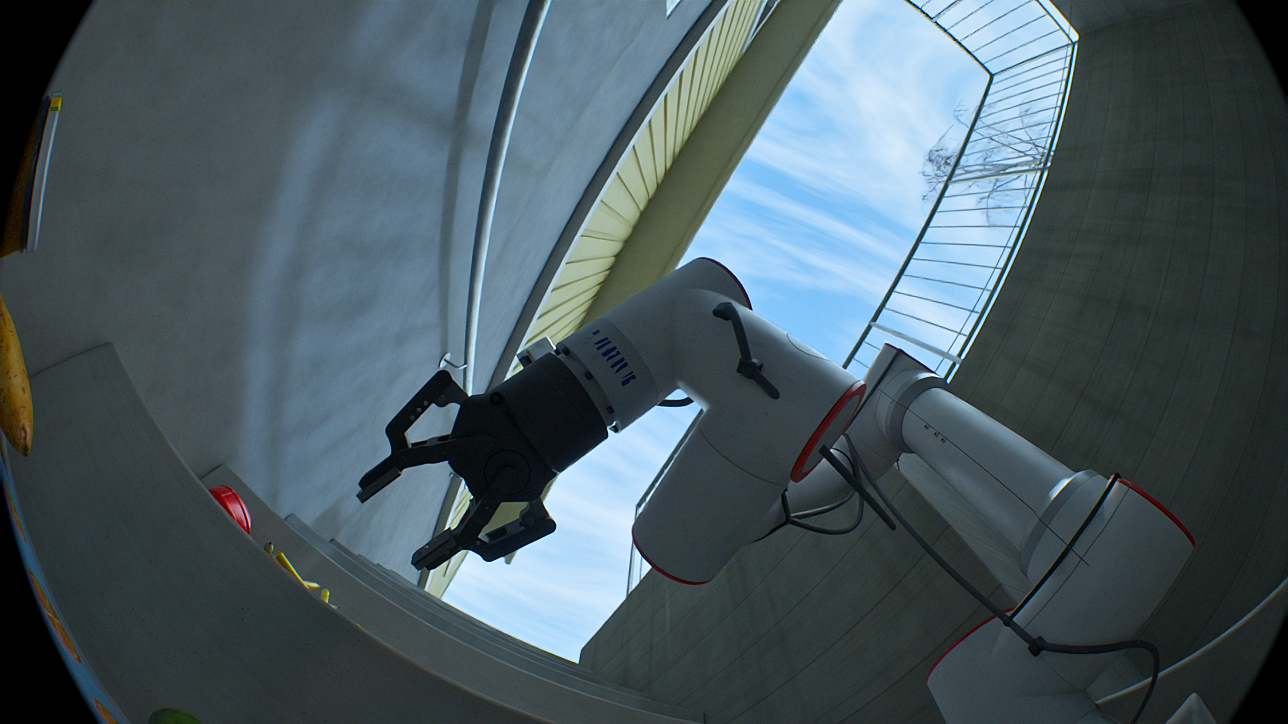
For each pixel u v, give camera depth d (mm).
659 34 1227
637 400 279
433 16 366
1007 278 1242
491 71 581
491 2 443
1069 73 1066
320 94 290
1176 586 257
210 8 88
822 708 483
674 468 286
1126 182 700
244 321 340
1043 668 151
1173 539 105
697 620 1010
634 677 1097
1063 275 959
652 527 282
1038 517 232
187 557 108
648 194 3851
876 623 517
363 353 694
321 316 511
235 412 366
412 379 1003
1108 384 680
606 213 2448
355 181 442
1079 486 210
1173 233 499
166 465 133
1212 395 322
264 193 290
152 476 116
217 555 130
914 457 1010
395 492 1230
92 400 84
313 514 684
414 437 1215
